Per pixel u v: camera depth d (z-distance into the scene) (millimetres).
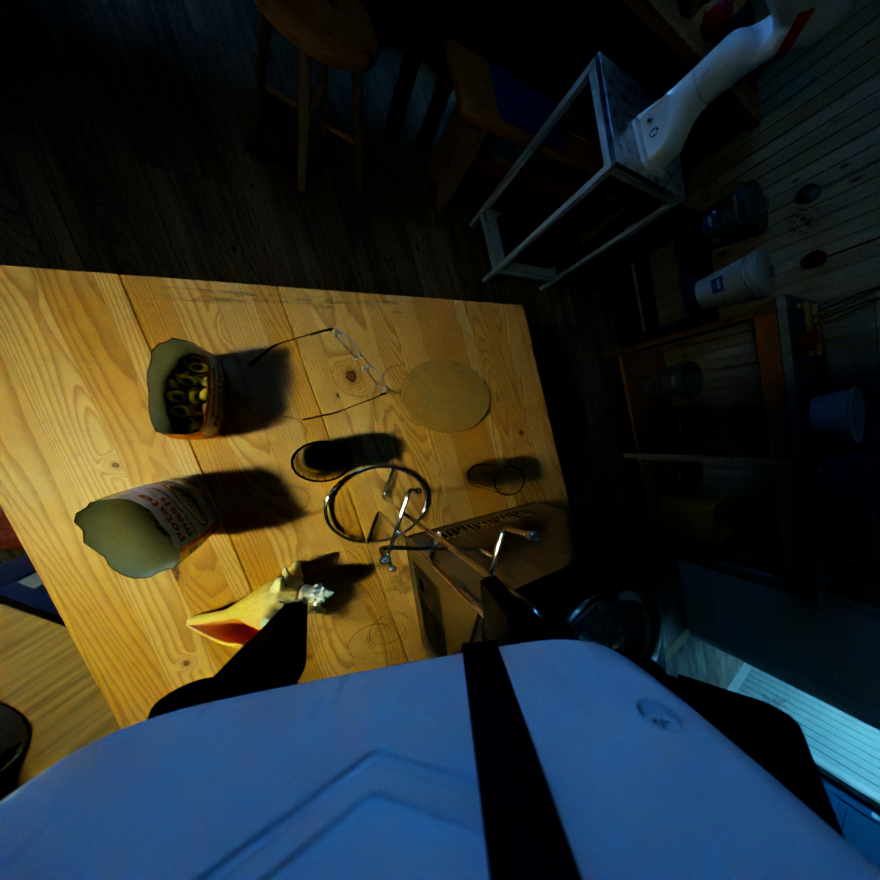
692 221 1572
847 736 2382
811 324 1256
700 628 2373
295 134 1050
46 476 295
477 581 319
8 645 378
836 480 1293
